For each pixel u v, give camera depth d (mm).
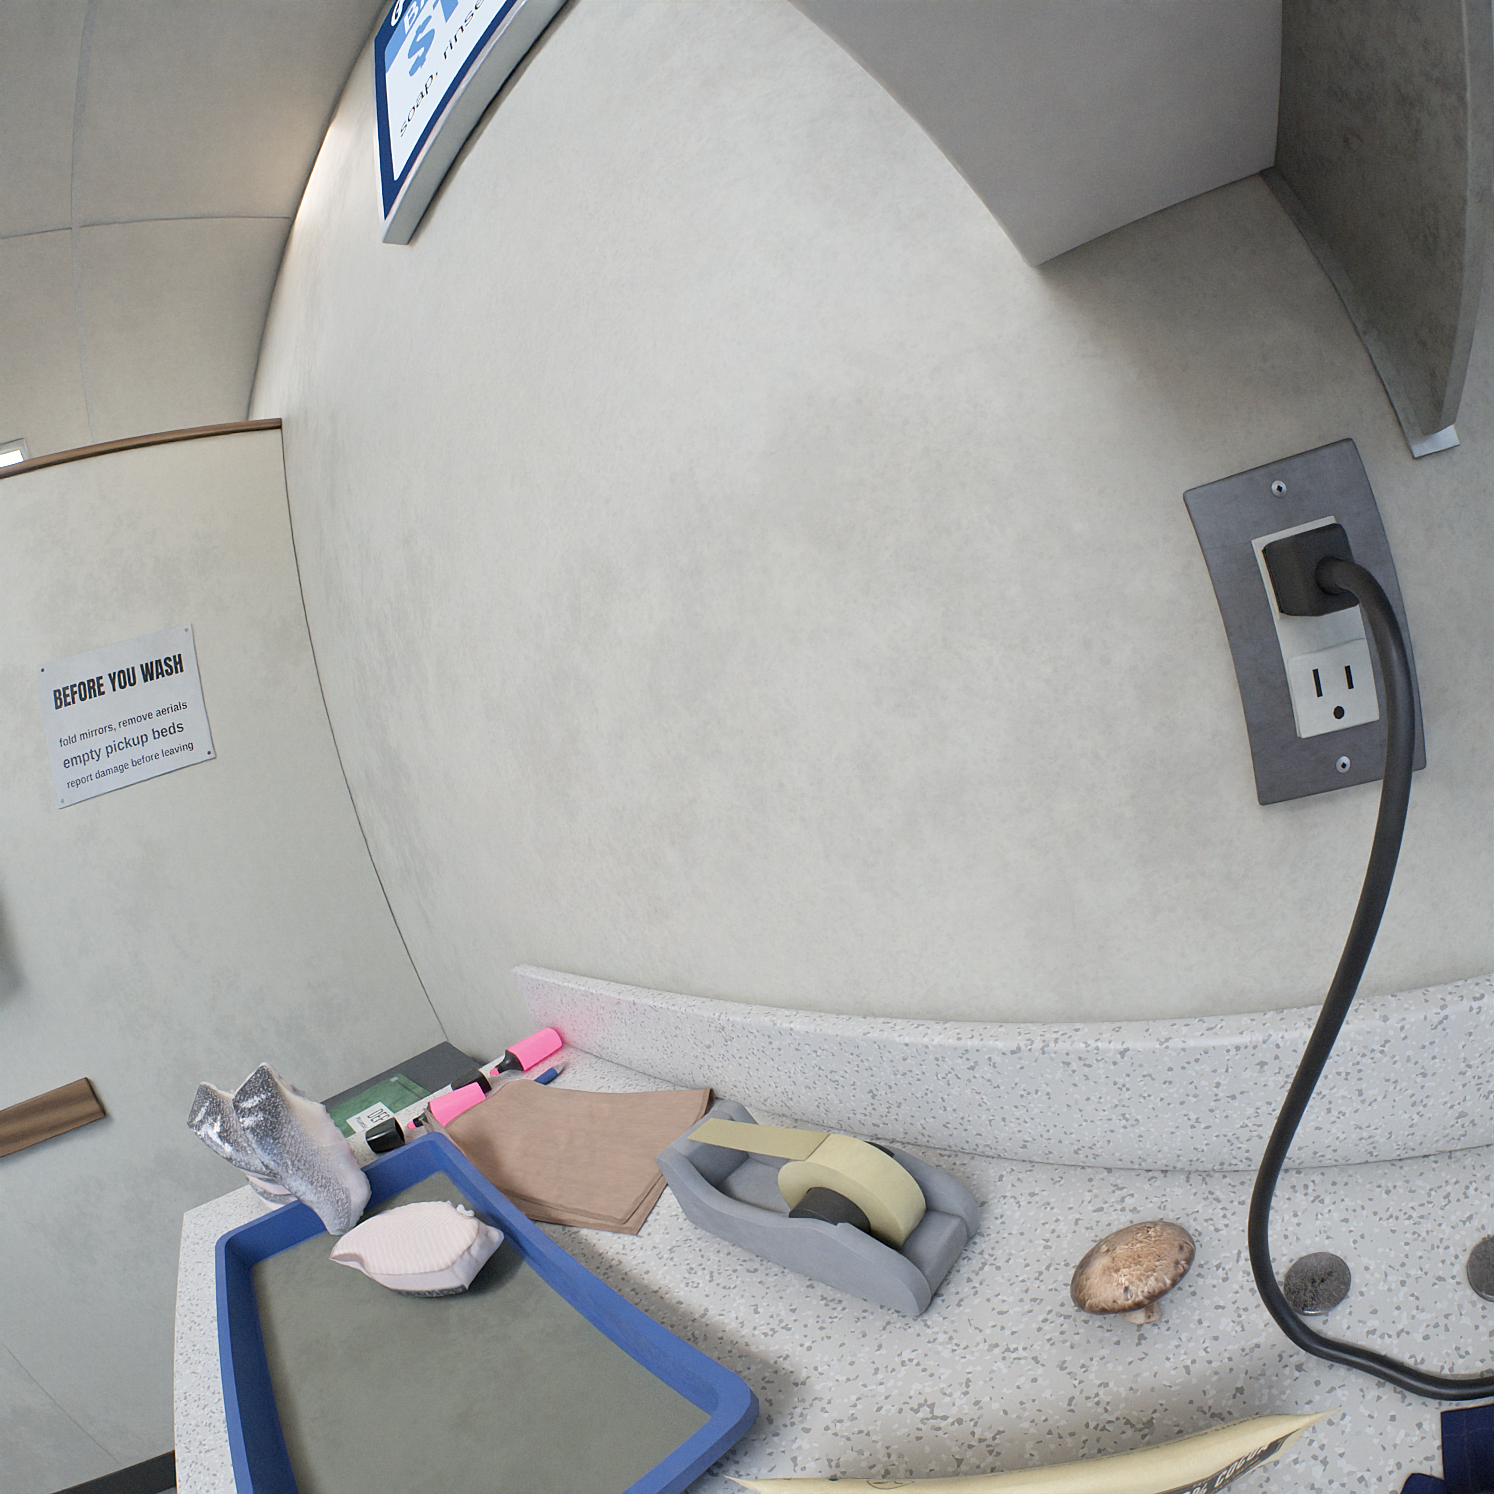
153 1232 562
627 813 432
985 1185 232
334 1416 131
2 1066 457
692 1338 189
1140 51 55
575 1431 138
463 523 498
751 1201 255
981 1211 216
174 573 877
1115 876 216
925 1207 202
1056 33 57
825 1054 310
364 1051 997
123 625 792
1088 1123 208
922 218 186
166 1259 555
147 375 1058
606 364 332
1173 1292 123
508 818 572
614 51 238
